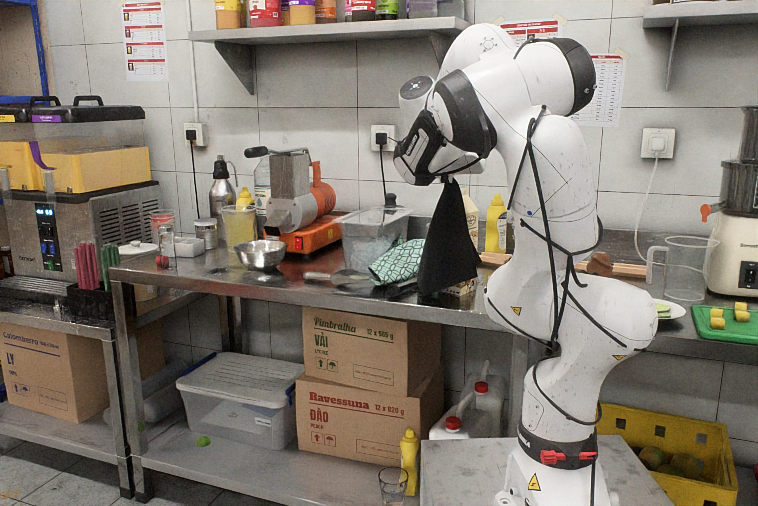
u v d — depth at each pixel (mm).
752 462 1916
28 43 2625
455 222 1480
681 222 1835
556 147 746
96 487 2117
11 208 2290
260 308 2485
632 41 1774
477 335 2161
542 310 893
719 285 1529
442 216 1478
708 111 1743
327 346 1919
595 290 863
